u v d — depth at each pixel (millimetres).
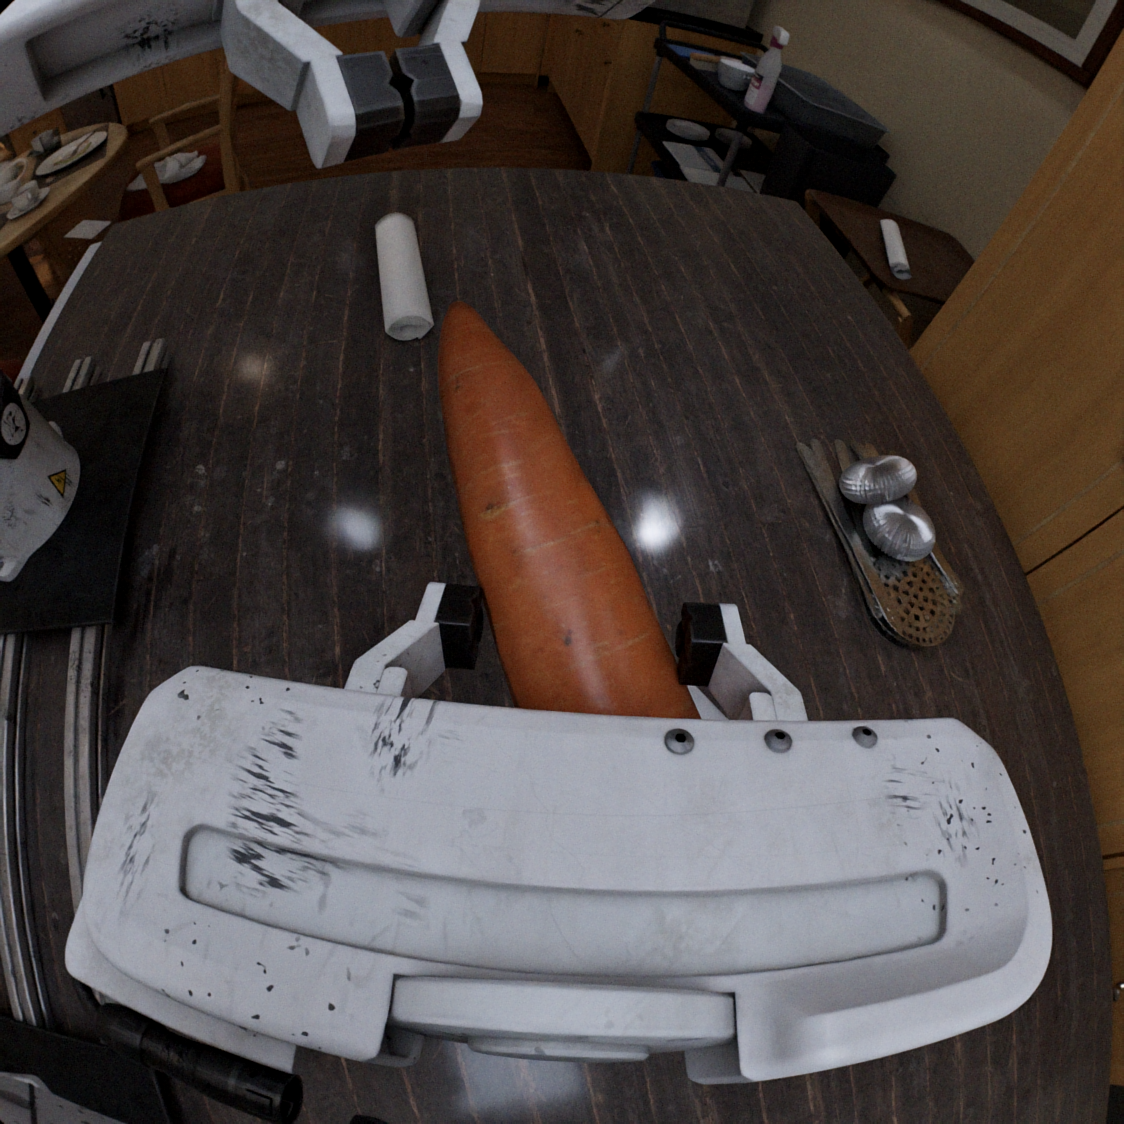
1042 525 646
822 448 624
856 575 545
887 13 1032
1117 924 452
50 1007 242
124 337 553
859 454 629
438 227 711
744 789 101
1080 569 583
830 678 502
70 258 1750
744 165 1721
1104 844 499
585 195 806
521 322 639
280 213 695
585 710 142
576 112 2417
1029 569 678
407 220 666
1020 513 687
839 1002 62
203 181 1332
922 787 100
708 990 72
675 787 102
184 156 1328
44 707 363
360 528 494
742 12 1570
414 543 496
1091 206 433
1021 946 64
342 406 549
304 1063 68
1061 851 449
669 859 90
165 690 107
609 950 79
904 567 555
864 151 1218
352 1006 66
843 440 643
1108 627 537
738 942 80
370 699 113
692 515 555
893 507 554
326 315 605
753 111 1201
